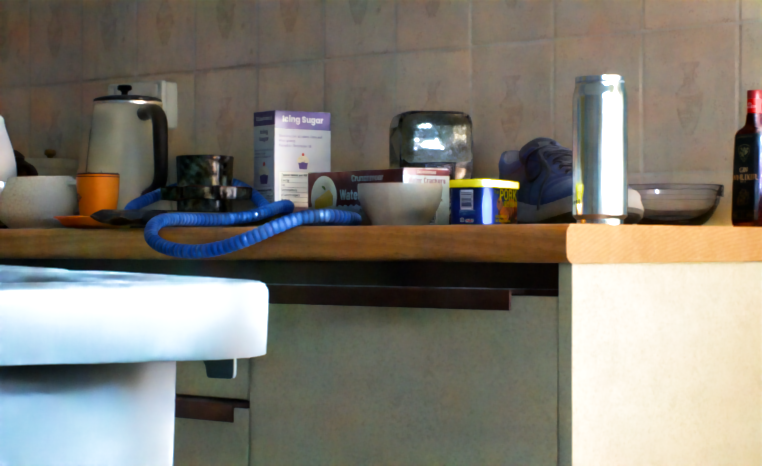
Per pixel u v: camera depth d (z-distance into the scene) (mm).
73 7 3275
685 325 2007
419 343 1972
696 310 2025
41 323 477
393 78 2772
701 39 2416
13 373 495
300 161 2627
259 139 2634
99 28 3227
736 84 2381
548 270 1882
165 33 3113
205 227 2170
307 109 2890
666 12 2452
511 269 1914
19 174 2894
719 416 2062
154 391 519
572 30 2554
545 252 1832
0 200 2689
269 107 2946
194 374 2206
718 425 2060
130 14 3173
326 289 2028
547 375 1859
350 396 2037
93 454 505
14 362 475
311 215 2071
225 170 2576
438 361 1954
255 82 2968
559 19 2569
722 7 2396
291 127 2618
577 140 1971
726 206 2389
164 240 2128
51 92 3314
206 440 2191
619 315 1905
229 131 3007
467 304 1896
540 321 1865
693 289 2020
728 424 2078
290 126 2617
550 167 2136
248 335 508
